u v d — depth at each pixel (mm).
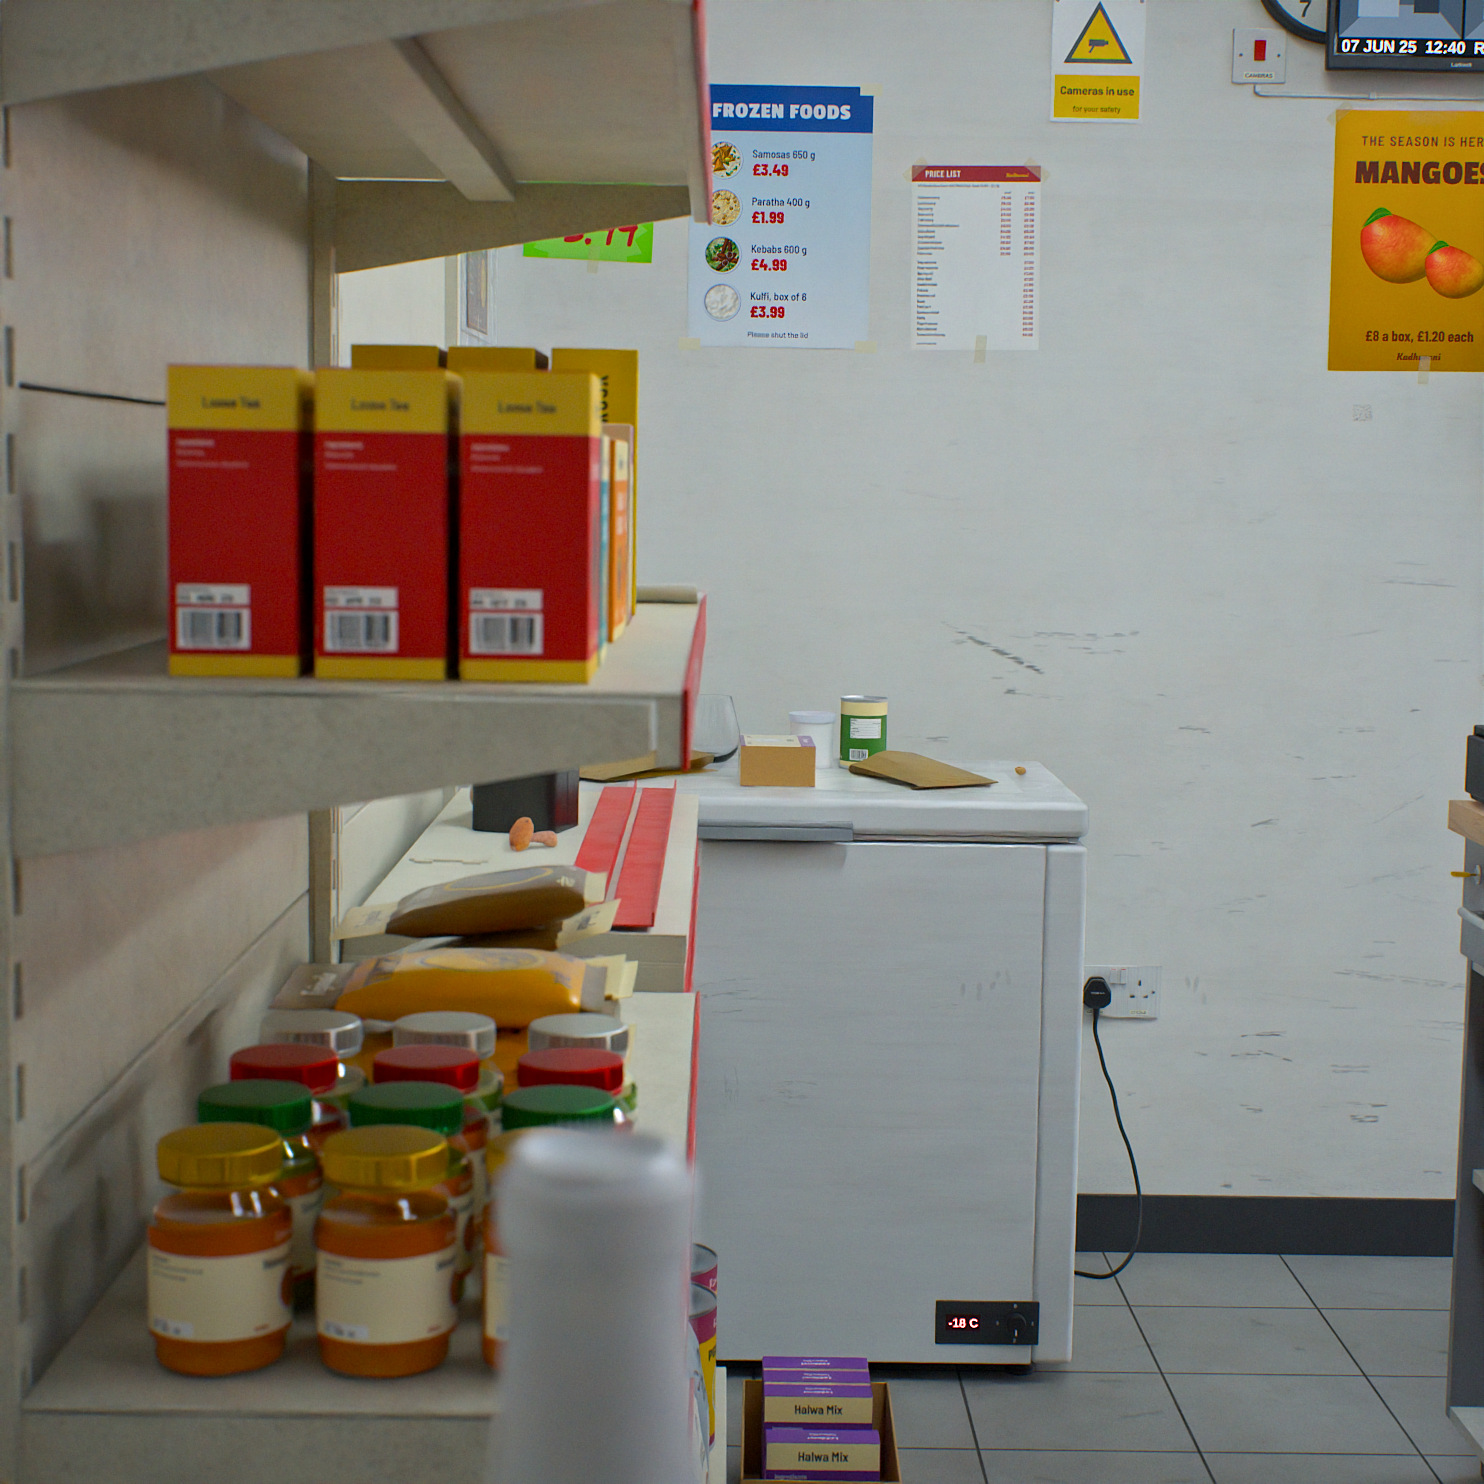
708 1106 3582
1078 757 4181
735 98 4061
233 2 1144
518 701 1178
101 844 1184
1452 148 4080
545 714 1179
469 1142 1432
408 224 2125
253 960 1907
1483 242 4096
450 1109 1345
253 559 1209
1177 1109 4245
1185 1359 3747
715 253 4087
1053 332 4107
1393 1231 4261
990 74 4062
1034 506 4136
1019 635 4158
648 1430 420
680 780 3711
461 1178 1346
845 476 4128
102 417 1420
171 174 1585
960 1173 3596
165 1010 1606
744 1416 3232
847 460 4126
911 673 4164
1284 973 4222
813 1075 3579
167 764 1180
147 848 1548
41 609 1299
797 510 4134
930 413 4119
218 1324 1238
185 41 1145
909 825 3538
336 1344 1245
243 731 1179
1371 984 4225
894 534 4139
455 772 1182
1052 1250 3609
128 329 1478
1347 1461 3366
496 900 2007
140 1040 1538
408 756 1181
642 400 4112
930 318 4101
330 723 1179
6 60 1145
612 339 4102
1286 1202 4254
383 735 1180
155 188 1541
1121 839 4196
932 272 4094
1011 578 4148
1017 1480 3283
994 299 4099
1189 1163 4255
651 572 4142
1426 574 4153
